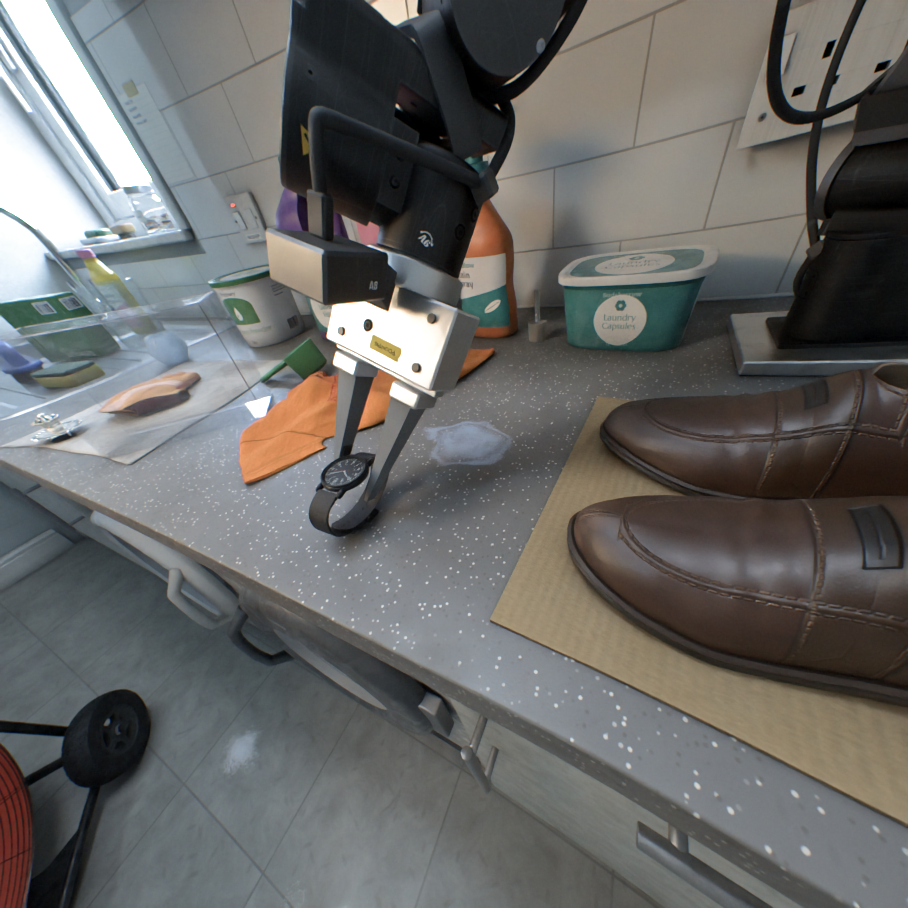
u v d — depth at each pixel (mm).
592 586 208
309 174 179
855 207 312
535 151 509
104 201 1318
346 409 274
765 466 224
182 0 607
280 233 163
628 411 287
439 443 367
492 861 759
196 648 1252
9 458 522
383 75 170
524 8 164
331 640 513
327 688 1070
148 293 1188
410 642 213
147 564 1049
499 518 276
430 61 170
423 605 230
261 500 346
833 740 152
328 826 844
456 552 258
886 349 330
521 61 172
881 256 306
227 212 826
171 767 996
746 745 156
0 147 1186
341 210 199
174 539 325
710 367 387
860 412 200
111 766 934
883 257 306
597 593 213
